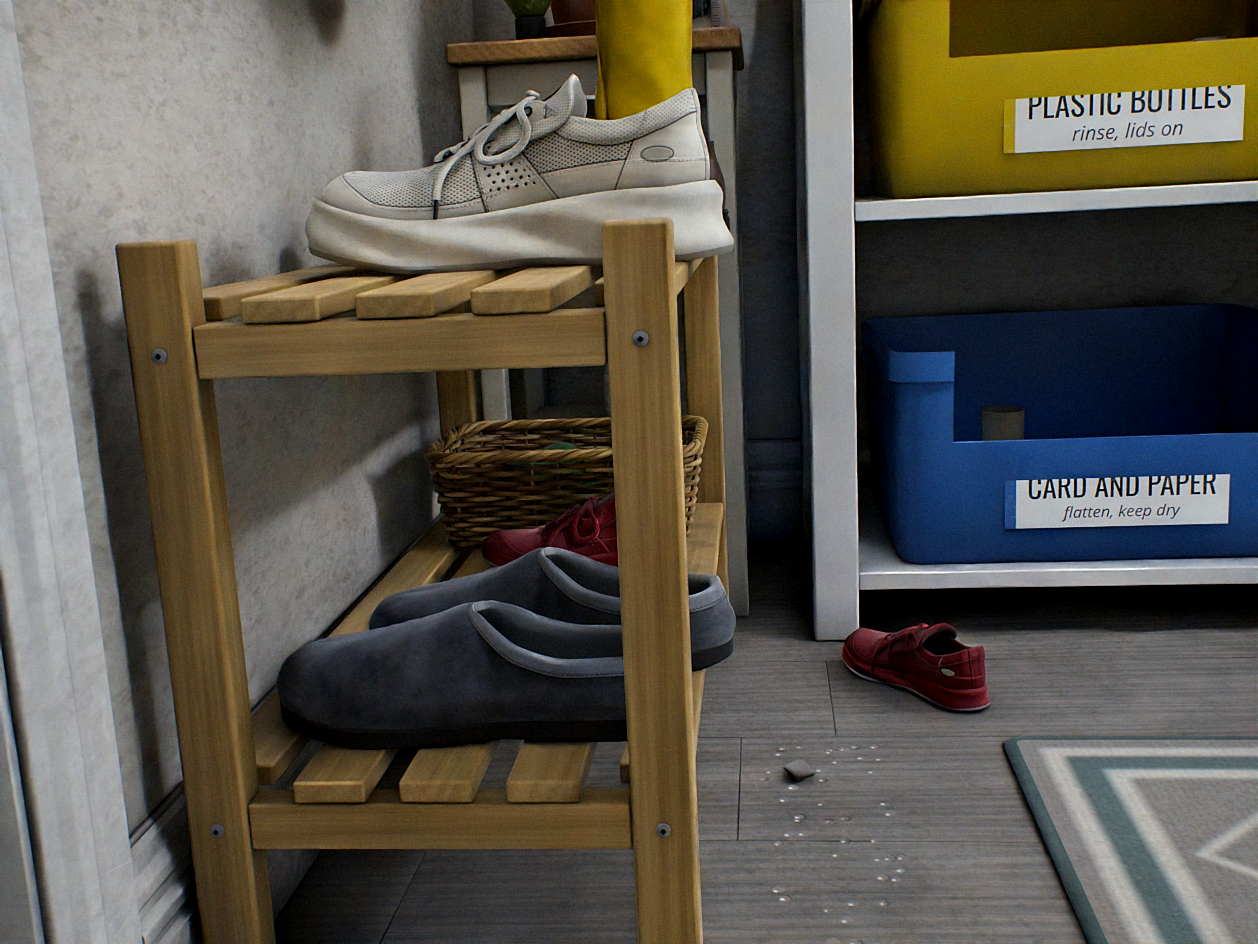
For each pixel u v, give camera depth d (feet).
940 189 4.167
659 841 2.333
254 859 2.434
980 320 5.282
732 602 4.690
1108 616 4.529
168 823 2.464
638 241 2.114
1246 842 2.974
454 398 4.312
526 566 2.868
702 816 3.245
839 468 4.286
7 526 1.953
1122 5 4.985
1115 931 2.655
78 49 2.256
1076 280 5.374
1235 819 3.078
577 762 2.405
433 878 3.017
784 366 5.561
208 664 2.343
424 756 2.464
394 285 2.353
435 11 4.750
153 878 2.357
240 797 2.394
